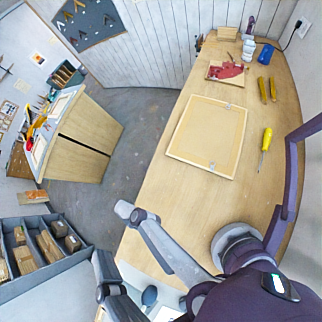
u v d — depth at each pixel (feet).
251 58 1.311
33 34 3.375
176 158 1.239
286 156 0.630
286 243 0.702
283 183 0.893
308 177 0.757
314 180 0.664
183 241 1.033
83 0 1.386
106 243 4.114
